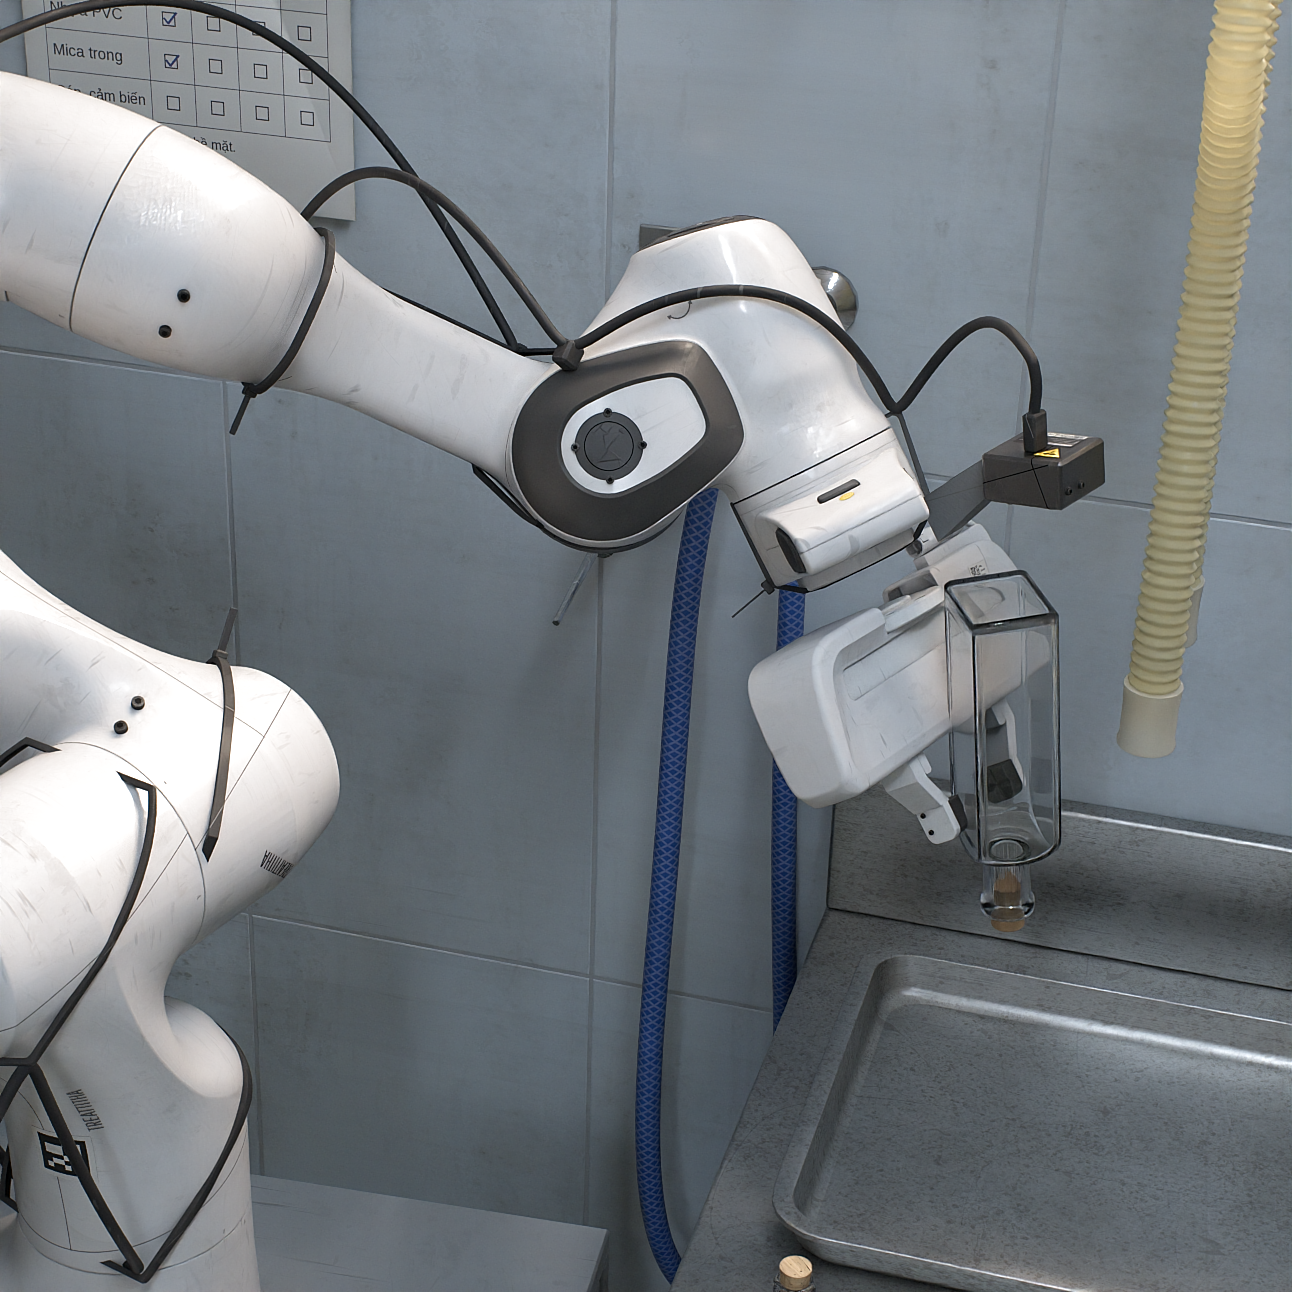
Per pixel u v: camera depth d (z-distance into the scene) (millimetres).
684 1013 1758
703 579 1609
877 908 1657
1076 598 1545
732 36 1454
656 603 1626
